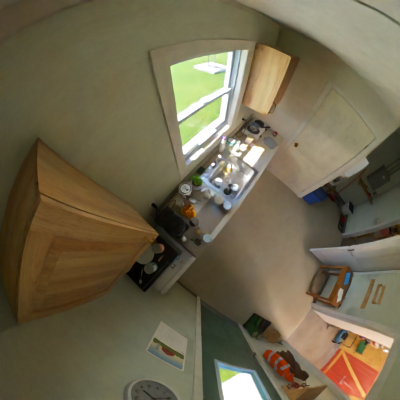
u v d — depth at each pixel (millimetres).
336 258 1445
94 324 364
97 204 336
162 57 318
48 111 160
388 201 694
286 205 2293
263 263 1992
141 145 618
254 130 1540
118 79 289
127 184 720
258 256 2032
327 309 1155
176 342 639
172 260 1012
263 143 1619
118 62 233
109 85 282
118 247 448
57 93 148
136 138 560
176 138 795
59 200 167
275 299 1776
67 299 270
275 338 1302
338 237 2039
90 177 471
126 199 797
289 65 545
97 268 384
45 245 146
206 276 1955
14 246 82
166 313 947
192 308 1358
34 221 111
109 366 171
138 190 851
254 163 1517
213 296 1850
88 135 352
